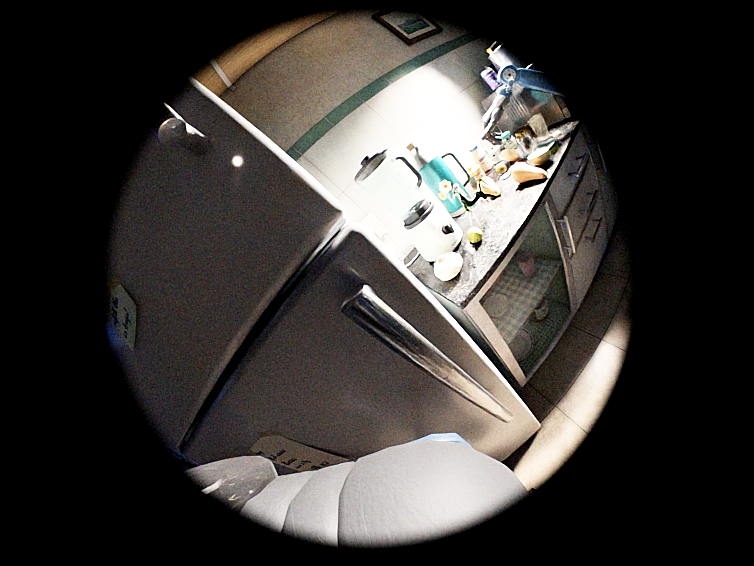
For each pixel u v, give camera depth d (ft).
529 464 1.313
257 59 1.520
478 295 1.362
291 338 0.529
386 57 1.892
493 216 1.581
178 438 0.563
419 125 2.307
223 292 0.456
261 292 0.479
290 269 0.488
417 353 0.378
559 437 1.267
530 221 1.304
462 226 1.968
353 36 1.684
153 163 0.306
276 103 1.874
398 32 1.684
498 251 1.249
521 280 2.127
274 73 1.703
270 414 0.594
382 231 2.453
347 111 2.093
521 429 1.240
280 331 0.517
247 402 0.562
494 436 1.078
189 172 0.351
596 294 1.887
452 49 1.927
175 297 0.424
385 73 1.987
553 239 1.620
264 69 1.643
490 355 2.199
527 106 1.561
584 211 1.381
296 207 0.444
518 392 2.189
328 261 0.498
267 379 0.551
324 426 0.655
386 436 0.745
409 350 0.372
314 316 0.525
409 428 0.758
